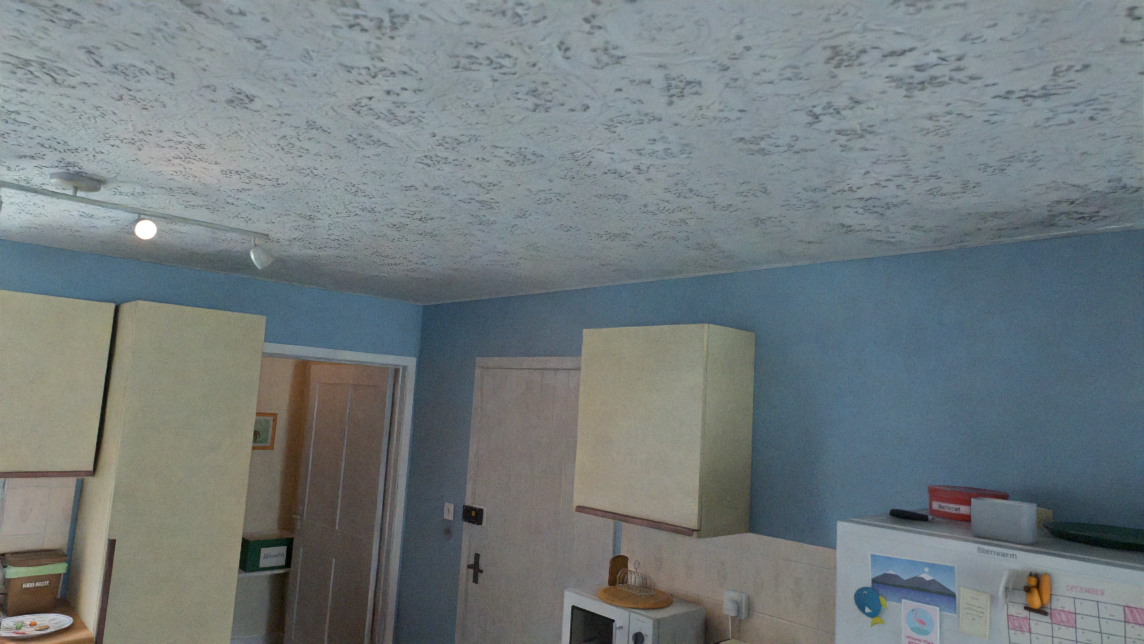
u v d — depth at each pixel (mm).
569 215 2108
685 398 2497
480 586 3675
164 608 2855
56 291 3154
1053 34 996
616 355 2760
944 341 2199
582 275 3073
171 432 2901
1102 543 1563
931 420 2198
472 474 3819
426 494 4129
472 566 3643
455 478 3944
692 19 1014
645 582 2902
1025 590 1427
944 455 2159
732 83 1203
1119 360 1881
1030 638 1429
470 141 1550
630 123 1399
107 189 2134
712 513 2454
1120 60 1054
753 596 2548
